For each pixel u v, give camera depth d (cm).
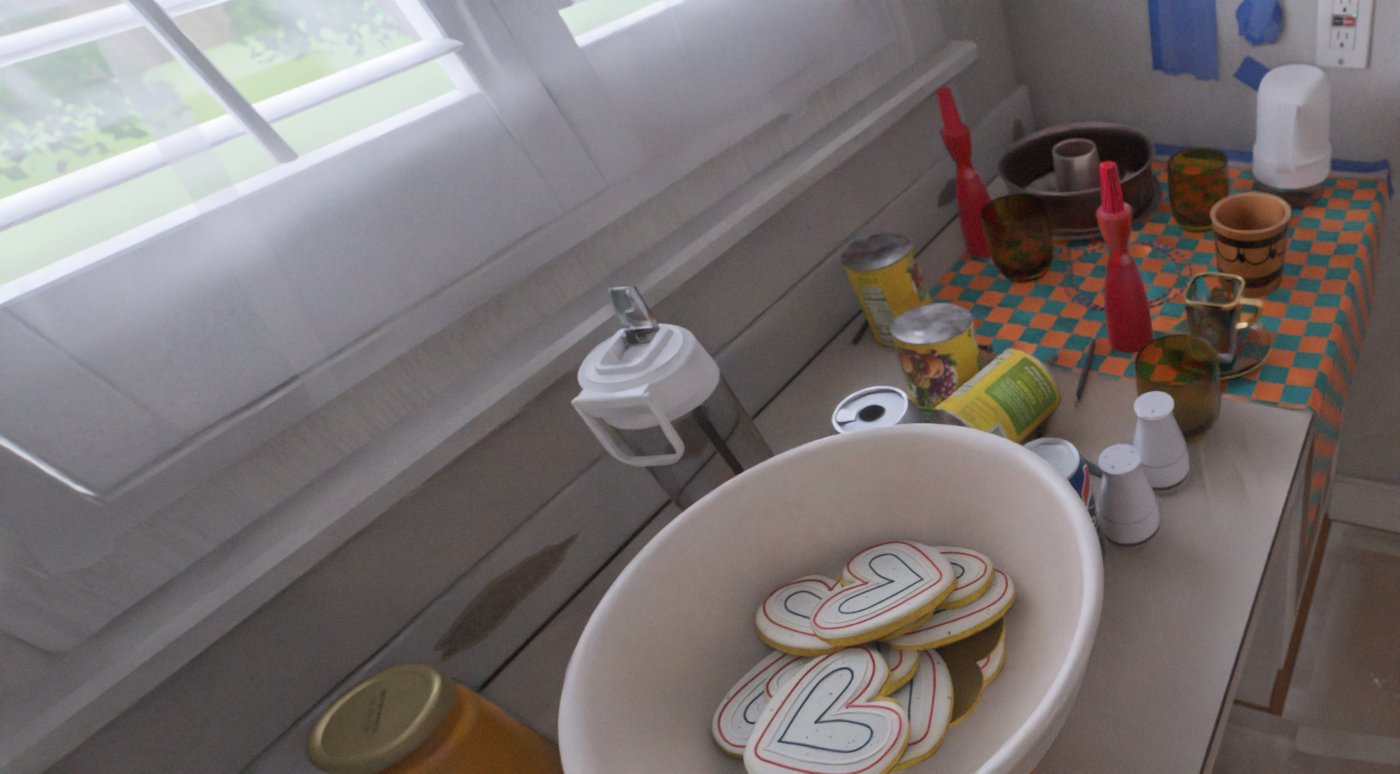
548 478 63.2
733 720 44.0
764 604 48.3
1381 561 160.0
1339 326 85.4
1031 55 116.5
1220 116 114.0
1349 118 108.3
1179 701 56.4
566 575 66.0
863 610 45.8
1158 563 65.0
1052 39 113.7
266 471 47.2
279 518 47.8
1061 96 119.7
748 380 80.2
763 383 82.2
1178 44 107.1
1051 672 46.9
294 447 48.2
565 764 35.6
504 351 58.6
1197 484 70.8
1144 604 62.3
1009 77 118.0
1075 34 112.1
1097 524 61.6
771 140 77.4
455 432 53.4
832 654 44.7
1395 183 112.8
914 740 42.5
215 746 47.4
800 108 79.8
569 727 36.8
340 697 46.2
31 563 39.5
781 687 43.2
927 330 71.8
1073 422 77.7
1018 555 51.9
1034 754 37.4
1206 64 108.6
